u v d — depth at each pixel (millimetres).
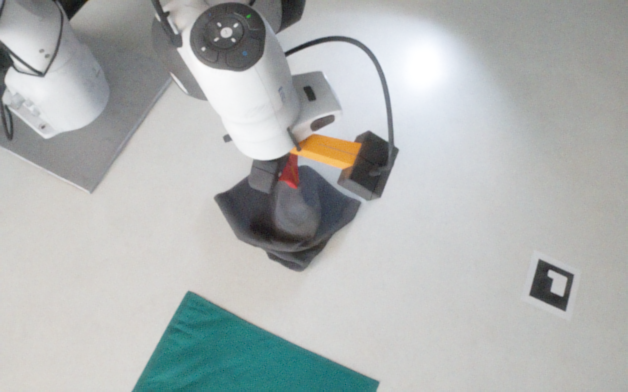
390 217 837
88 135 855
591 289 803
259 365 716
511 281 801
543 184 888
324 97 561
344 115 922
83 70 802
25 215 791
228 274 775
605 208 876
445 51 1013
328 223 814
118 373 694
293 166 694
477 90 973
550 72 1014
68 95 800
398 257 807
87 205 808
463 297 784
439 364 735
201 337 728
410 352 740
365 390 711
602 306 791
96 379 687
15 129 851
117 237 787
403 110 937
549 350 753
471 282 796
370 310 765
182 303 748
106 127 865
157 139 873
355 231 822
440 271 801
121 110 883
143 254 778
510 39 1047
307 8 1040
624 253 837
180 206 820
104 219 799
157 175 842
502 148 916
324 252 802
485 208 857
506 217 853
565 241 840
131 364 702
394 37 1020
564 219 859
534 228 847
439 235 829
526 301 787
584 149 931
